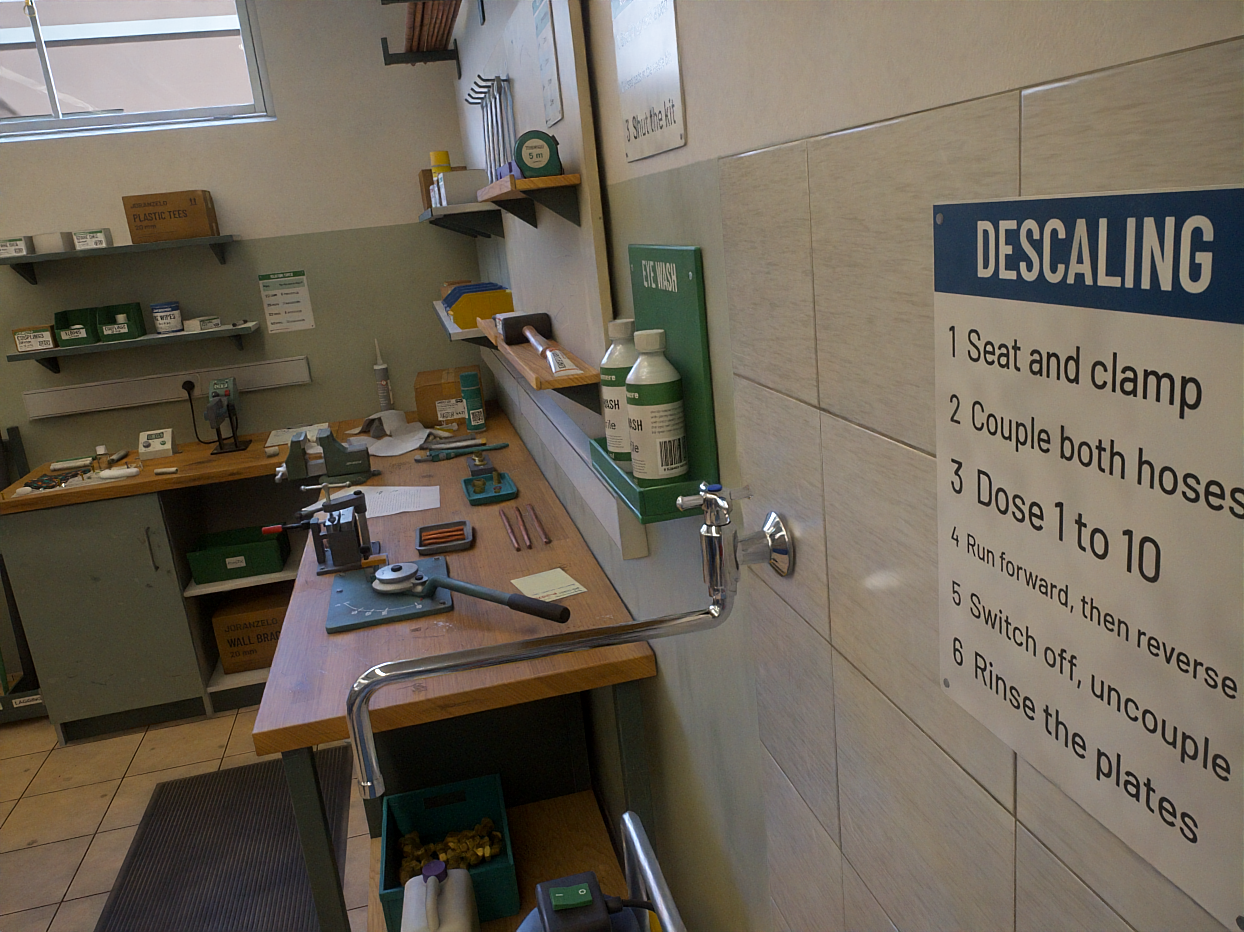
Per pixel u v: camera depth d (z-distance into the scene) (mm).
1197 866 412
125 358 3554
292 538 3730
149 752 3179
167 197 3296
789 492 833
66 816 2857
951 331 534
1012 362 484
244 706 3423
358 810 2735
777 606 911
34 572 3107
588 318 1498
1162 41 376
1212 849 401
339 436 3483
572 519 2265
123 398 3547
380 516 2437
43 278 3431
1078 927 514
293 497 3782
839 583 757
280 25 3415
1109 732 455
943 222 524
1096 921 498
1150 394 396
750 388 889
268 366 3637
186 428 3659
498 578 1926
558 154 1405
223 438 3632
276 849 2590
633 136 1165
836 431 718
